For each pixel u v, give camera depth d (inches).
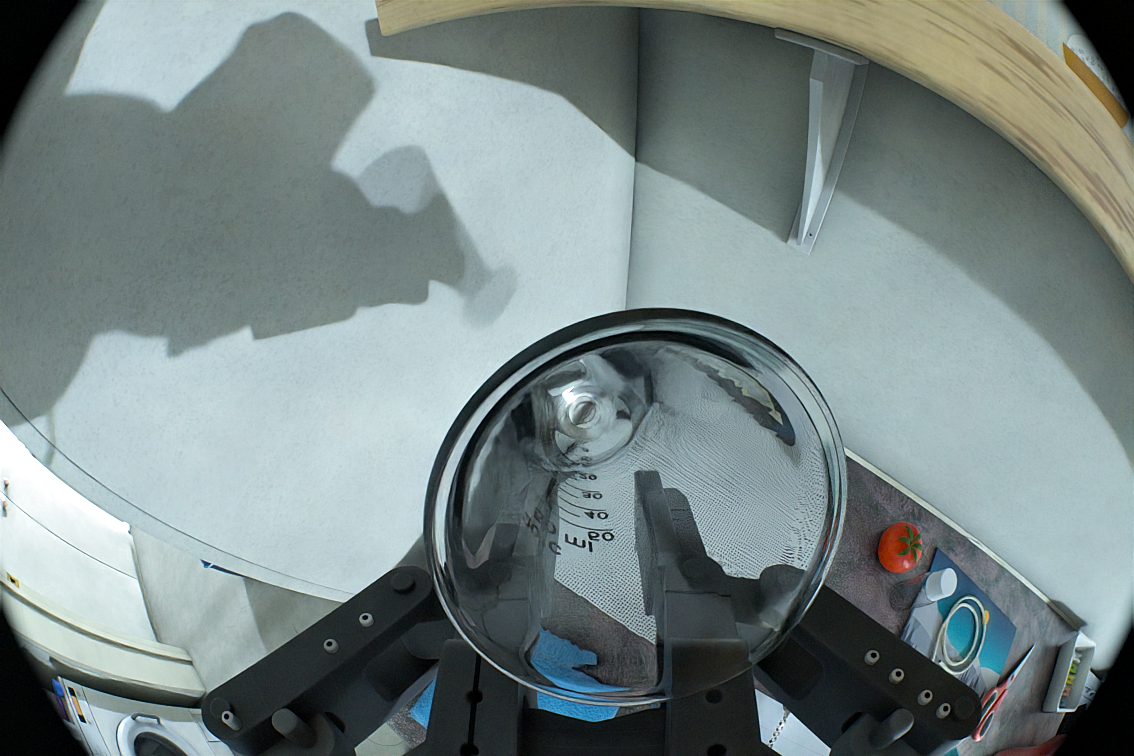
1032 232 4.40
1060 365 4.94
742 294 14.27
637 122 11.95
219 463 5.77
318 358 7.17
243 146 3.80
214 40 2.22
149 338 3.68
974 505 10.34
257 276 5.20
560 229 11.88
